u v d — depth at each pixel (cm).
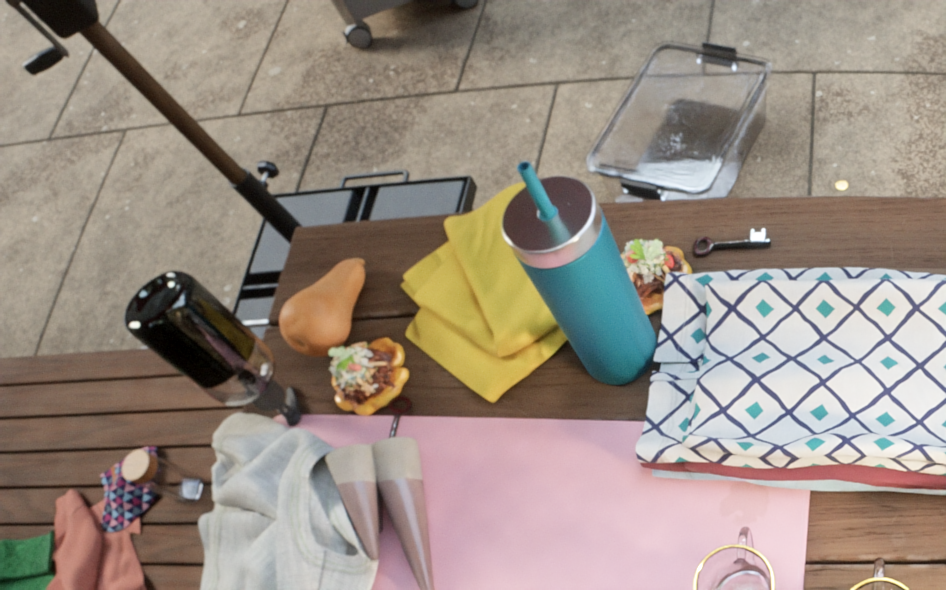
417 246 76.5
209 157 121.3
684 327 72.3
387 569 66.2
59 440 108.2
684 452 65.6
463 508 68.0
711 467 66.5
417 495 65.5
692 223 77.3
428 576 64.9
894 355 70.4
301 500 62.5
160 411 110.6
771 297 70.7
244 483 62.6
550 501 68.3
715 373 68.2
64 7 88.7
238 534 64.7
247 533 64.5
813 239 76.9
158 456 107.7
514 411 71.2
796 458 65.6
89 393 110.7
